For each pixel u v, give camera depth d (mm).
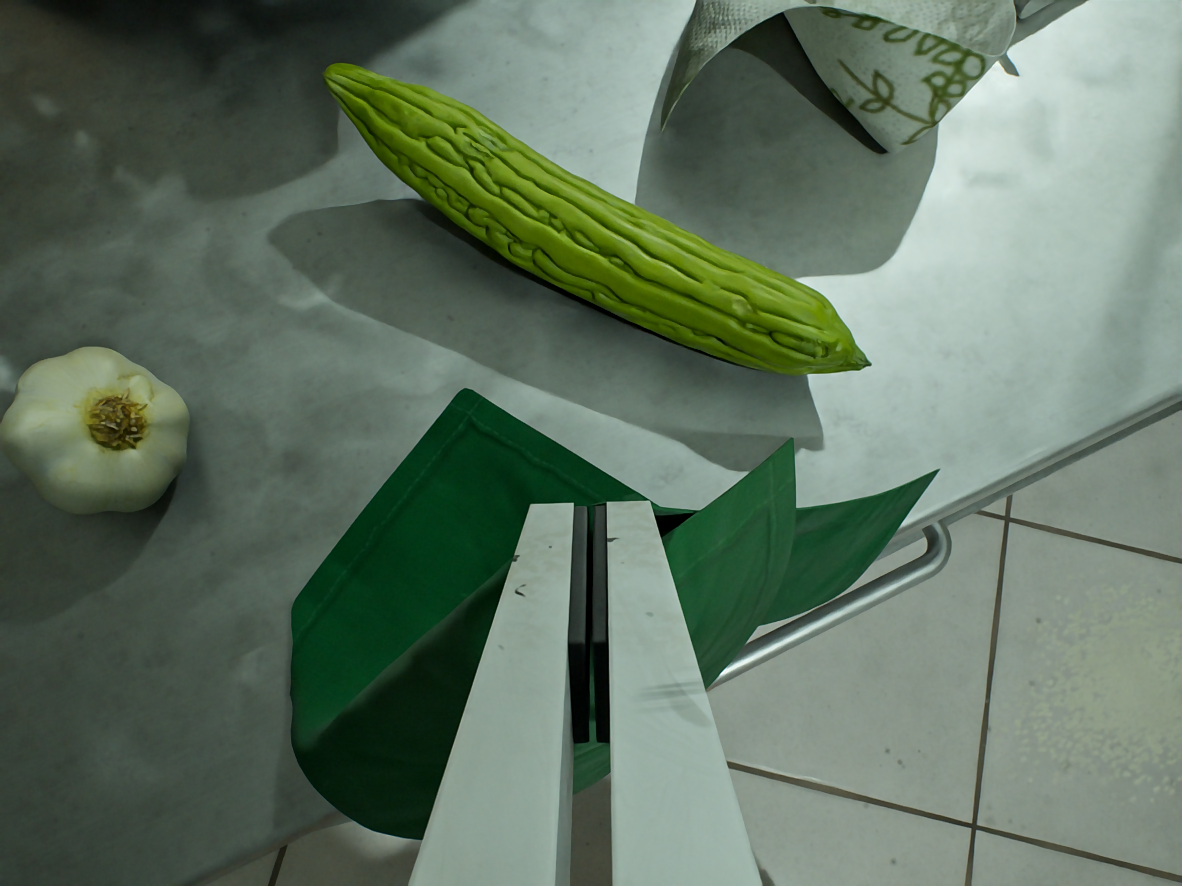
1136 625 1192
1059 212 349
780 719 1132
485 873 82
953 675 1160
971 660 1167
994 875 1094
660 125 350
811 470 313
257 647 286
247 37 351
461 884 81
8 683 279
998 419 323
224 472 302
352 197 334
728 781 90
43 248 321
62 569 290
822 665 1154
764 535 175
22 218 324
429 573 294
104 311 316
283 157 337
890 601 1183
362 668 284
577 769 232
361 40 354
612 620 113
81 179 330
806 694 1143
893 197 347
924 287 336
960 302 335
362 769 240
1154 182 355
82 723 277
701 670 196
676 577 154
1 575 288
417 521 299
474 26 359
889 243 341
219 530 296
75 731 276
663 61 359
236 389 310
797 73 361
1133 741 1149
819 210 343
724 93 356
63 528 293
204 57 348
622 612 115
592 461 310
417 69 351
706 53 316
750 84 358
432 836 85
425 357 317
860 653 1161
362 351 317
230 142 338
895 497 239
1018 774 1129
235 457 303
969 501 323
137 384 280
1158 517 1237
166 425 284
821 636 1165
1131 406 327
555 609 116
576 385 318
